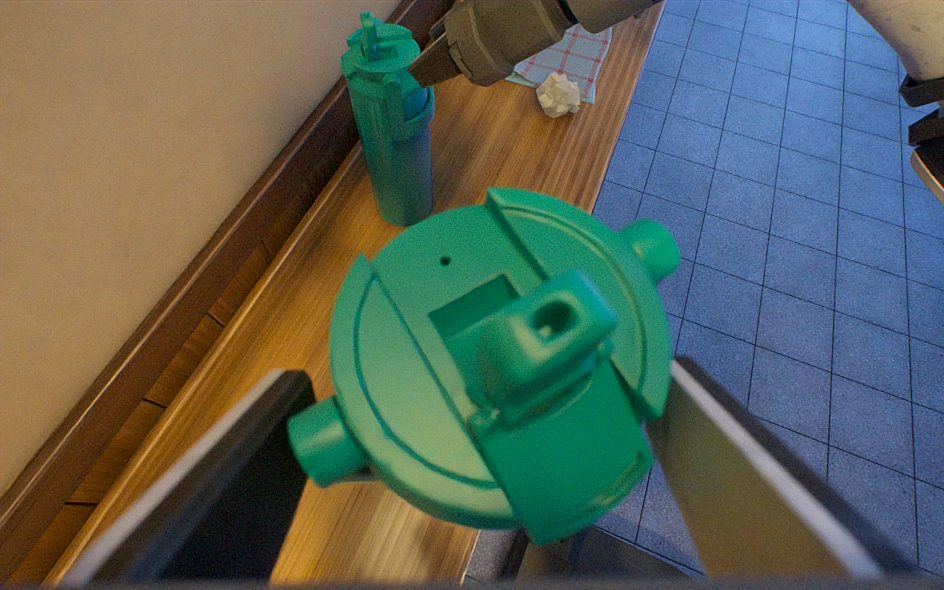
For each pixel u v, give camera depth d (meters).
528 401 0.072
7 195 0.252
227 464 0.069
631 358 0.085
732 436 0.067
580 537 1.166
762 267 1.780
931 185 0.306
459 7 0.303
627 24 0.764
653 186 1.950
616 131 0.651
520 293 0.096
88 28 0.259
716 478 0.071
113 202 0.312
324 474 0.079
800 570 0.052
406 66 0.377
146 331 0.368
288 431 0.080
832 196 1.952
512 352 0.057
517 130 0.646
